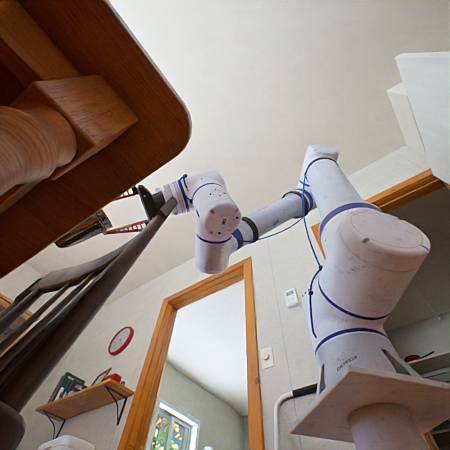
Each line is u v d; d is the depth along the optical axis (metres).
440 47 1.811
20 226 0.455
